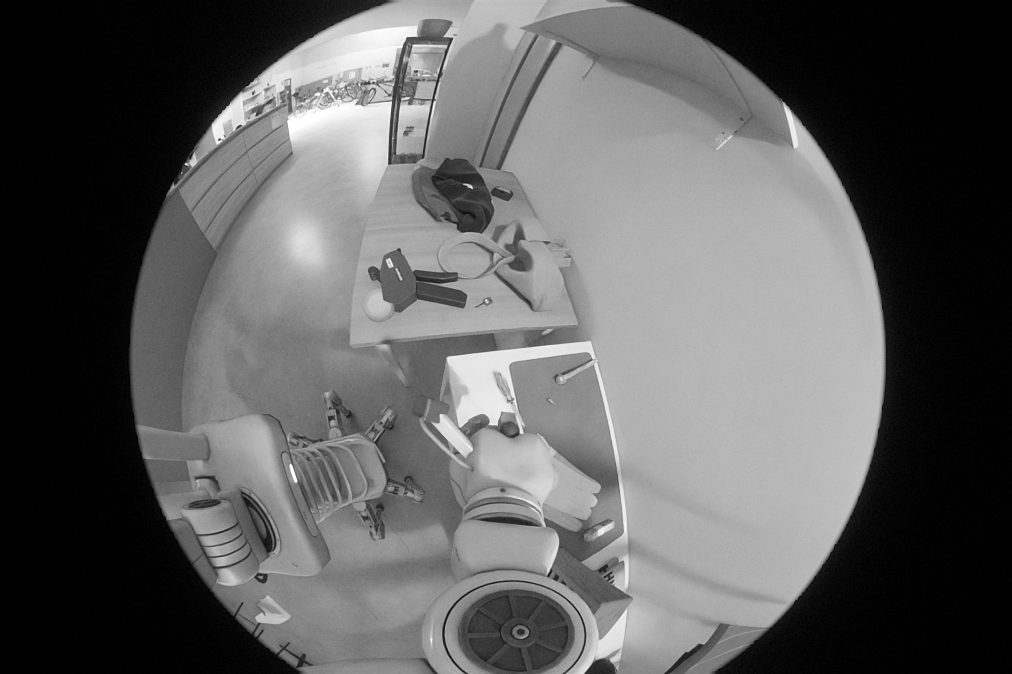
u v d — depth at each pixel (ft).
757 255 0.509
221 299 2.147
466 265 1.818
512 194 2.418
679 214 0.888
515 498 0.404
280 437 0.713
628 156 1.026
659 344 1.275
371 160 5.149
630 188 1.151
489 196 2.003
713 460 0.858
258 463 0.516
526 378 1.600
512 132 2.355
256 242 2.887
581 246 1.839
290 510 0.535
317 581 1.537
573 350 1.831
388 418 2.739
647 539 1.245
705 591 0.460
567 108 1.273
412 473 3.264
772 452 0.472
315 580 1.525
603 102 0.884
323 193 4.098
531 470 0.501
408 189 1.913
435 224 1.858
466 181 2.122
